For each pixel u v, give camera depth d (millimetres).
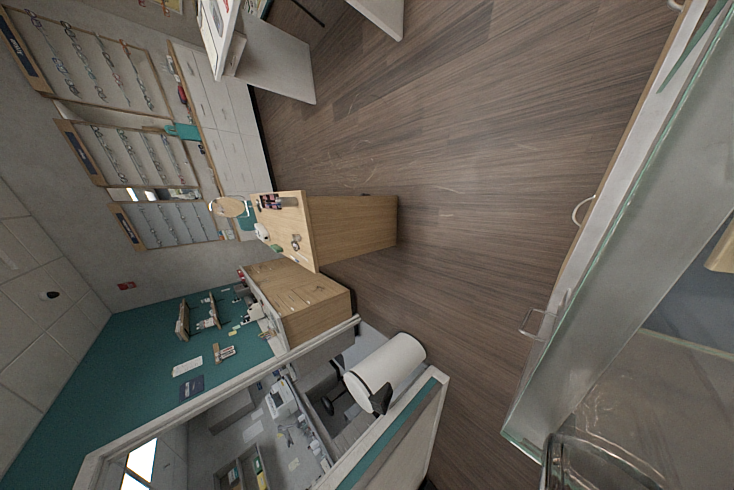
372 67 1222
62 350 1702
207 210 2894
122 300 2602
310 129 1946
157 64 2222
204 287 3182
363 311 2345
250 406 3430
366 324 2396
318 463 2775
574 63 659
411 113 1131
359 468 1080
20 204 1908
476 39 821
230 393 1556
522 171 847
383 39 1114
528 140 802
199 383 1585
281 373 2015
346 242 1203
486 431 1490
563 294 471
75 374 1692
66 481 1049
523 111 786
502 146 871
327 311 2093
